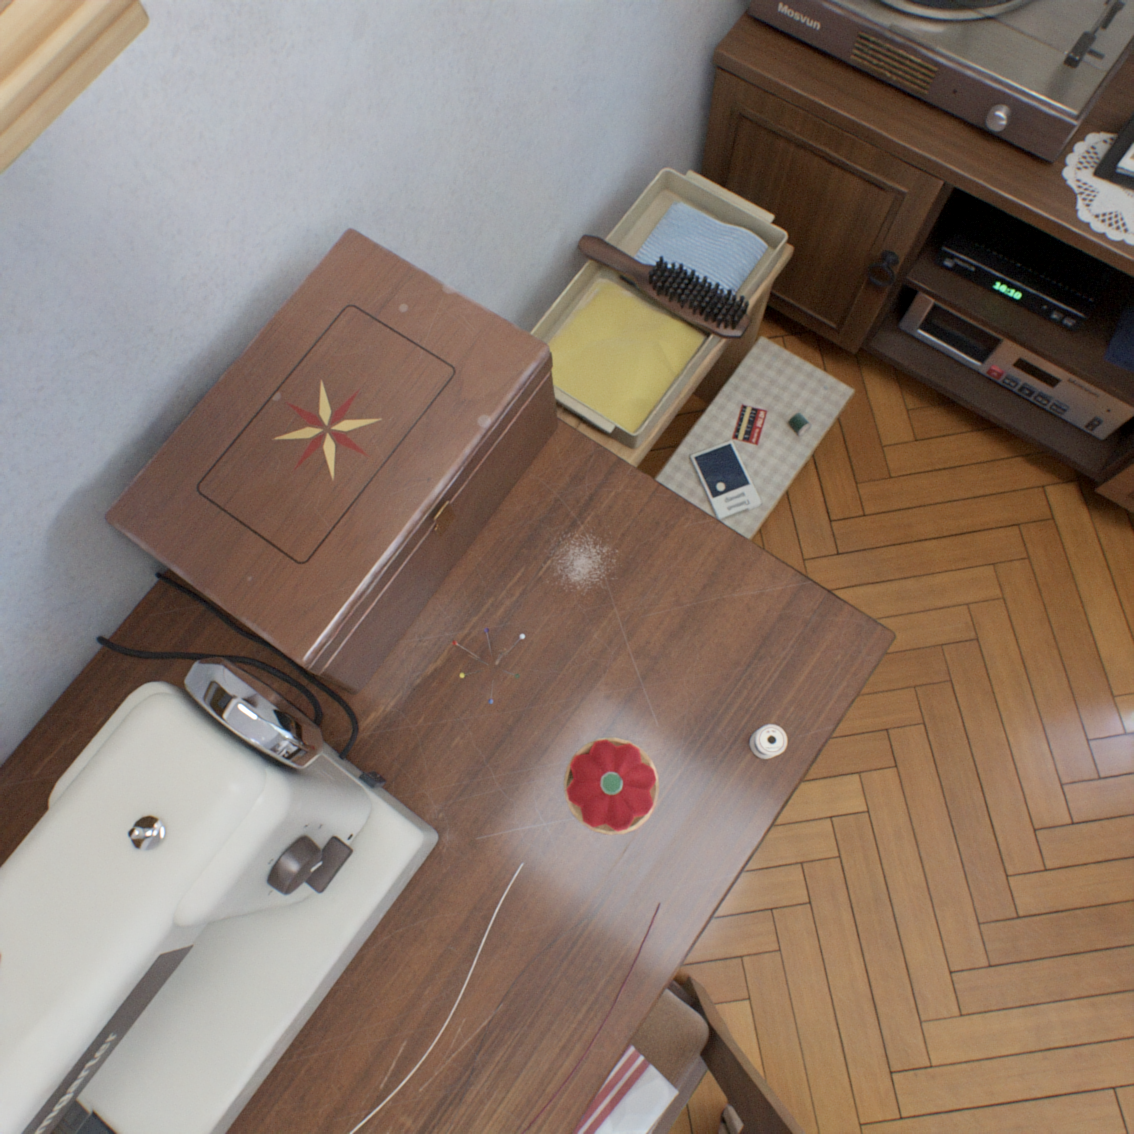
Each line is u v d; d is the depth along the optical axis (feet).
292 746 1.581
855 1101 4.238
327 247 2.482
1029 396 4.588
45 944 1.457
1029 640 4.753
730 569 2.480
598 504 2.560
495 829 2.339
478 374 2.186
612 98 3.381
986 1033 4.273
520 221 3.336
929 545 4.931
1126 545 4.851
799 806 4.613
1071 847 4.465
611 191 3.871
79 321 1.927
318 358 2.231
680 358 3.652
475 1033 2.211
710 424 4.406
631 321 3.736
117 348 2.060
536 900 2.284
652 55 3.451
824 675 2.383
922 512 4.985
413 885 2.316
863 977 4.377
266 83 1.976
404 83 2.355
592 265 3.749
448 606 2.511
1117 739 4.586
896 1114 4.211
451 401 2.171
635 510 2.547
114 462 2.270
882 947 4.407
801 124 3.780
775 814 2.297
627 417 3.617
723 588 2.467
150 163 1.846
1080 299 4.051
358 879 2.083
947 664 4.752
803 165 3.963
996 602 4.820
